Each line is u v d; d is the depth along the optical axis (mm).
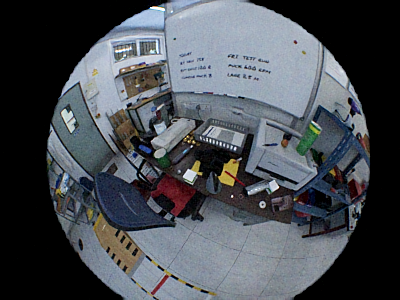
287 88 349
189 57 449
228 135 708
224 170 507
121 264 354
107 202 228
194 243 786
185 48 387
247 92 517
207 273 532
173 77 633
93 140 1029
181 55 444
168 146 585
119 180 445
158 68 1677
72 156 542
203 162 543
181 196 701
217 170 507
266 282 319
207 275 513
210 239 819
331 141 319
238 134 720
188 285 400
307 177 293
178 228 895
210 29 222
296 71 232
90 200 718
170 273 493
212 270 559
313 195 505
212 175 416
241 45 275
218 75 508
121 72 843
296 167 305
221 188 442
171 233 847
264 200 394
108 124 1288
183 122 726
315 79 174
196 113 866
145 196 1008
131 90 1430
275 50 206
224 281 445
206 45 341
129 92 1421
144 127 1789
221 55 380
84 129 735
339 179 210
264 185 394
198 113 791
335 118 144
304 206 511
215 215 1004
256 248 689
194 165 543
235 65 406
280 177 392
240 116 655
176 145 658
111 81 847
